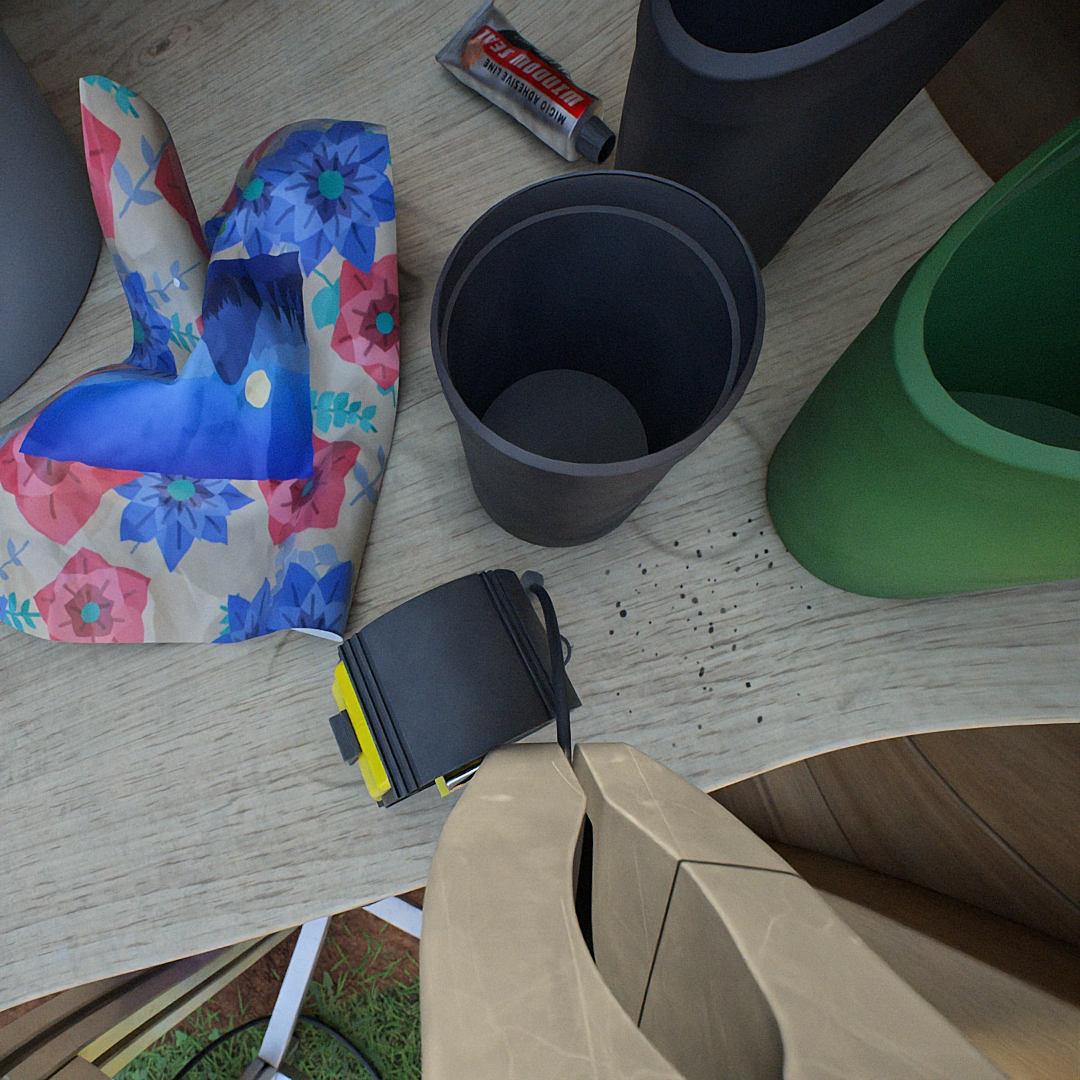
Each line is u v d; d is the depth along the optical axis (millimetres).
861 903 480
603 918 123
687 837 102
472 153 307
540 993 79
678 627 233
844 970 79
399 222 306
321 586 245
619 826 113
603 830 118
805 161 203
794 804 616
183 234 267
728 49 254
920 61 192
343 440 272
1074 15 313
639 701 230
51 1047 310
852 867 552
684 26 242
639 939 112
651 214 189
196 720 268
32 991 256
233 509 279
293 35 355
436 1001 79
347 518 255
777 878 91
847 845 554
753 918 85
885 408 159
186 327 287
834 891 507
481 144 307
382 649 174
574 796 117
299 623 241
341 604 246
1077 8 313
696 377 201
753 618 228
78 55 391
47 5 403
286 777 253
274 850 248
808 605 224
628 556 244
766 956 80
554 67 282
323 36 350
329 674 260
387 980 1030
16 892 268
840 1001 77
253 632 260
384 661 173
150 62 377
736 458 243
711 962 90
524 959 83
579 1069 70
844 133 200
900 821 484
